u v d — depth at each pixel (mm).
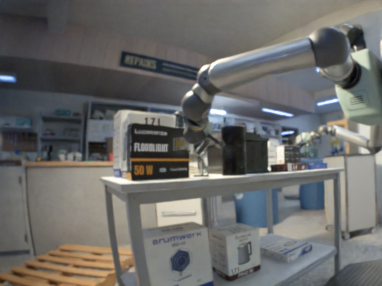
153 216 2261
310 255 1304
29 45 1730
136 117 711
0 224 1070
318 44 445
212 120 5780
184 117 635
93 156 3521
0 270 846
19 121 2388
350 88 863
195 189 709
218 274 1058
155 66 3198
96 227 1777
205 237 920
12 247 1125
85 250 1431
